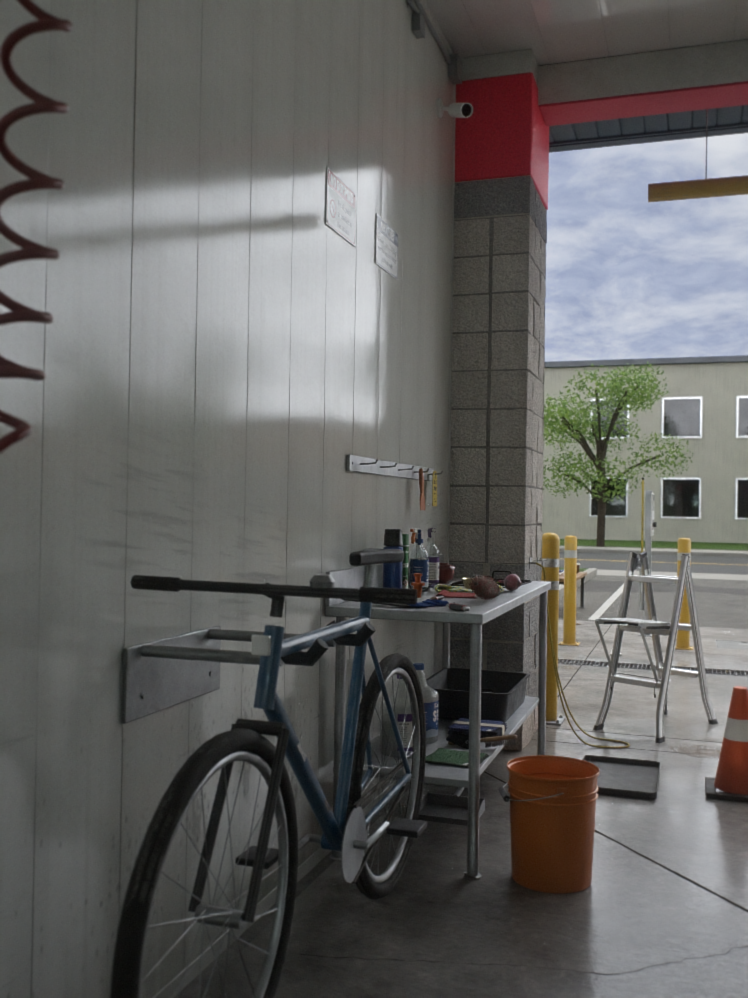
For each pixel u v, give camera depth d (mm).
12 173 1817
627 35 4844
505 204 5032
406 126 4272
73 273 1999
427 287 4636
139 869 1521
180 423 2424
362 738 2507
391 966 2596
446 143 4955
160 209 2320
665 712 5899
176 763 2424
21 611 1856
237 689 2745
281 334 3008
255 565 2850
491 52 5048
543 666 4691
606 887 3168
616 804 4071
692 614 5542
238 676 2750
